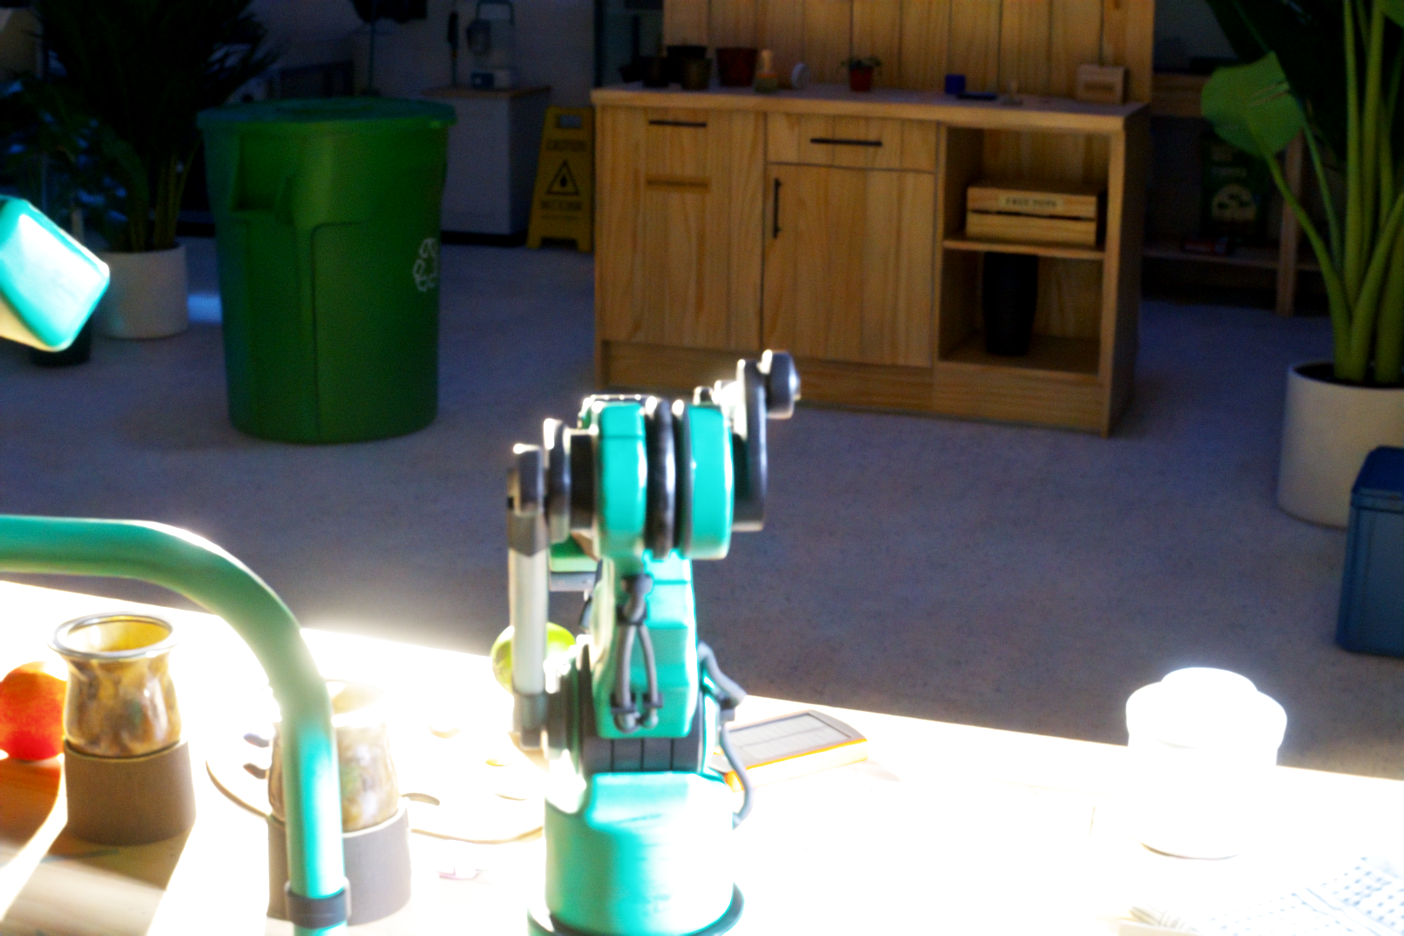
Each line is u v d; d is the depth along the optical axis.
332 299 5.164
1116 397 5.536
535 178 8.625
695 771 0.948
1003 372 5.512
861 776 1.395
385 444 5.289
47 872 1.224
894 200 5.480
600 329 5.876
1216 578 4.265
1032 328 5.964
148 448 5.223
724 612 4.032
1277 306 7.256
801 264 5.617
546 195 8.432
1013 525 4.636
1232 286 7.861
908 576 4.266
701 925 0.961
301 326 5.166
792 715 1.459
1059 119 5.229
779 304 5.668
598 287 5.845
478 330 6.771
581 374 6.128
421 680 1.563
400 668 1.587
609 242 5.799
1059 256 5.882
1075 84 5.759
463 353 6.409
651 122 5.619
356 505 4.734
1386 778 3.231
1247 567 4.340
